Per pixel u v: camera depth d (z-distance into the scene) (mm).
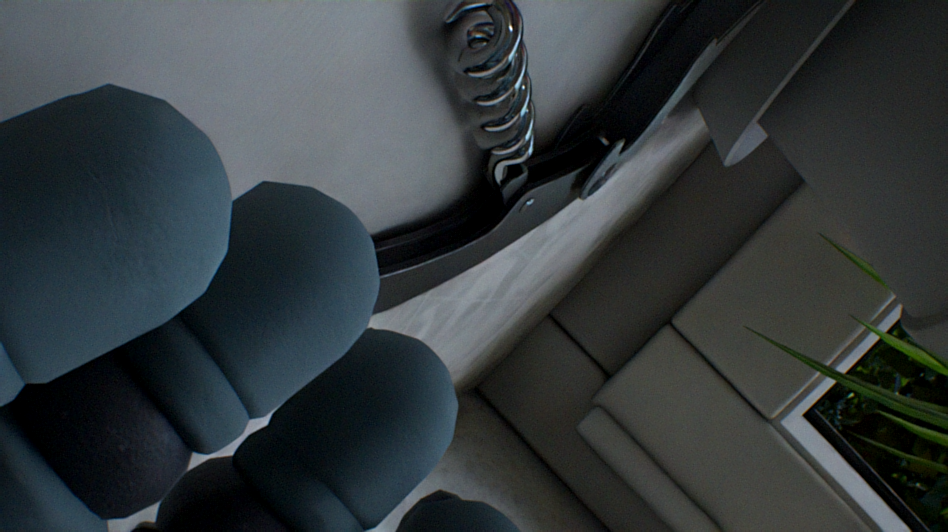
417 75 93
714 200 365
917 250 190
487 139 111
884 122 182
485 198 142
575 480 388
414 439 61
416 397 61
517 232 156
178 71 61
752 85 192
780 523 337
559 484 393
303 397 60
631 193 292
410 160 111
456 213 147
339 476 58
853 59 182
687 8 151
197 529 55
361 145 96
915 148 178
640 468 346
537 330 393
